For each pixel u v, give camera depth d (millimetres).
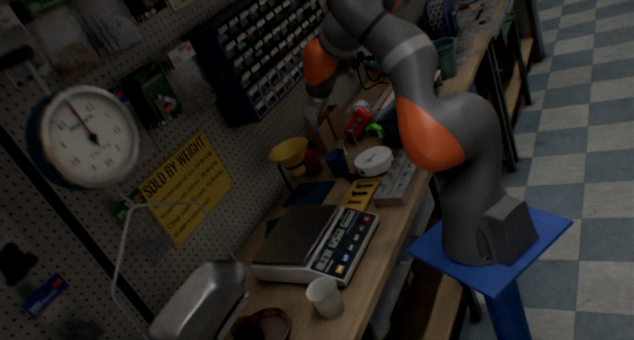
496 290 1205
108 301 1340
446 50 2196
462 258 1313
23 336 1155
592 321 1985
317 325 1305
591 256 2251
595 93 3352
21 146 1179
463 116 1128
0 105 1146
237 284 1141
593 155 2828
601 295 2066
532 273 2304
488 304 1481
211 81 1670
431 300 2120
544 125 3277
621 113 3051
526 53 3788
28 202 1184
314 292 1325
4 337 1121
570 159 2880
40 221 1204
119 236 1380
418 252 1431
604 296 2057
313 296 1320
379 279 1357
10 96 1165
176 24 1602
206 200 1655
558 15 4727
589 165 2770
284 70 1851
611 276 2123
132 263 1409
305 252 1434
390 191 1635
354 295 1343
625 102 3130
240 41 1688
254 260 1508
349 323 1265
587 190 2613
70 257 1260
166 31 1566
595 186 2614
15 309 1144
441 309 2058
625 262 2153
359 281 1382
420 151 1152
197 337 1040
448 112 1135
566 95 3478
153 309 1458
